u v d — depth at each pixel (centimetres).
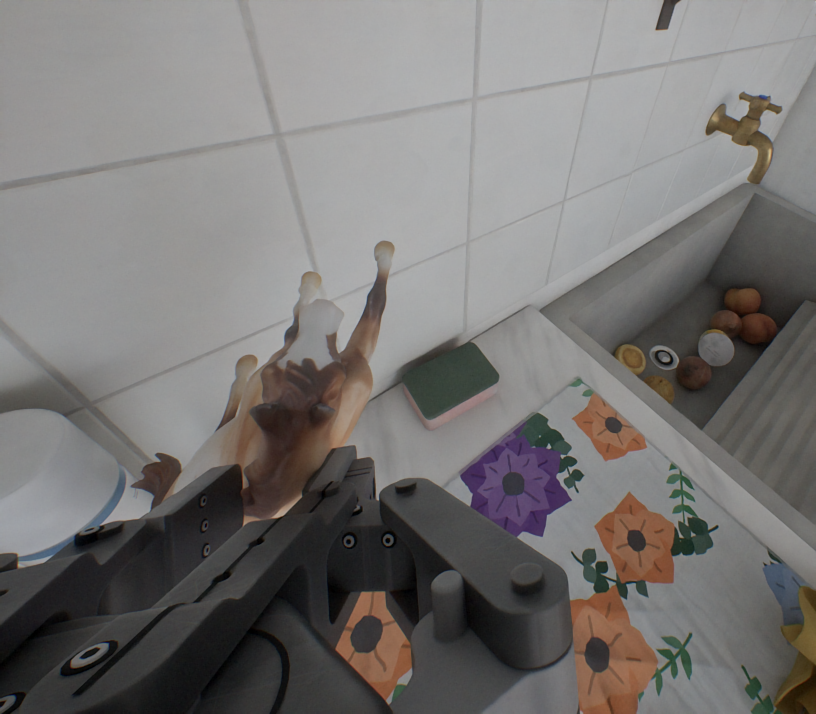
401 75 29.0
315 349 12.1
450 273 45.2
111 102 19.8
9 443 20.7
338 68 26.0
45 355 23.7
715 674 34.6
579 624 35.7
